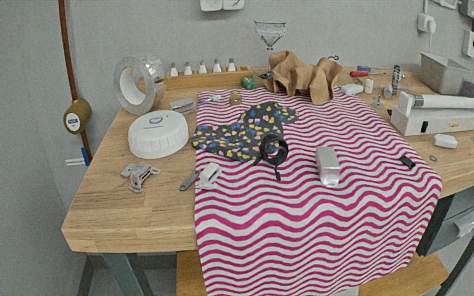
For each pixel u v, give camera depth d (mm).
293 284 389
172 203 339
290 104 585
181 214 324
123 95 544
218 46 795
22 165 679
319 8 777
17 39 611
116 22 698
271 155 426
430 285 848
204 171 365
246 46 808
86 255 1120
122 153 435
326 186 360
